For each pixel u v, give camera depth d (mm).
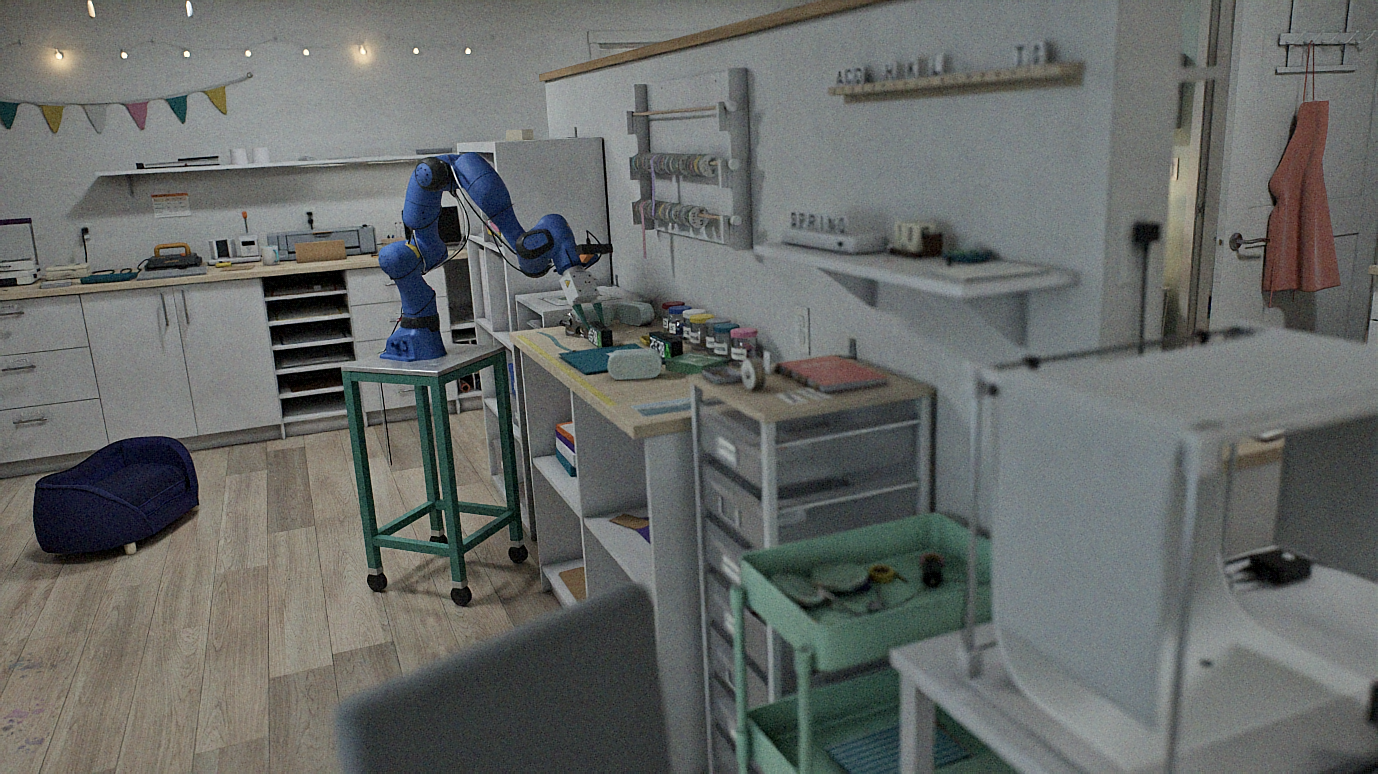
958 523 1944
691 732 2352
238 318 5118
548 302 3423
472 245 4266
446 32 5870
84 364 4900
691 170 2713
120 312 4911
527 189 3571
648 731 1237
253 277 5085
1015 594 1252
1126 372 1209
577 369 2652
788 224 2422
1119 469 1058
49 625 3352
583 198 3655
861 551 1877
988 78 1624
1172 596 1480
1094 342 1550
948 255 1682
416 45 5807
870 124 2038
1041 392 1170
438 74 5903
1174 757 1066
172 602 3480
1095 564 1110
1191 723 1255
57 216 5330
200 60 5428
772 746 1744
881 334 2106
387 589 3500
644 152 3182
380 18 5721
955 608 1601
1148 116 1481
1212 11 4839
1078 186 1536
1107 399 1095
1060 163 1565
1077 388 1141
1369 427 1329
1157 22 1450
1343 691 1307
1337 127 4020
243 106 5553
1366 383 1118
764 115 2460
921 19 1837
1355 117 4052
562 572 3312
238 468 4900
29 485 4795
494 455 4499
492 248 3793
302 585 3566
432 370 3160
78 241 5391
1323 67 3892
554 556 3408
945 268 1660
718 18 6476
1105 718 1273
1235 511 1814
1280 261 3952
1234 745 1208
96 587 3629
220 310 5079
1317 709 1272
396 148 5901
